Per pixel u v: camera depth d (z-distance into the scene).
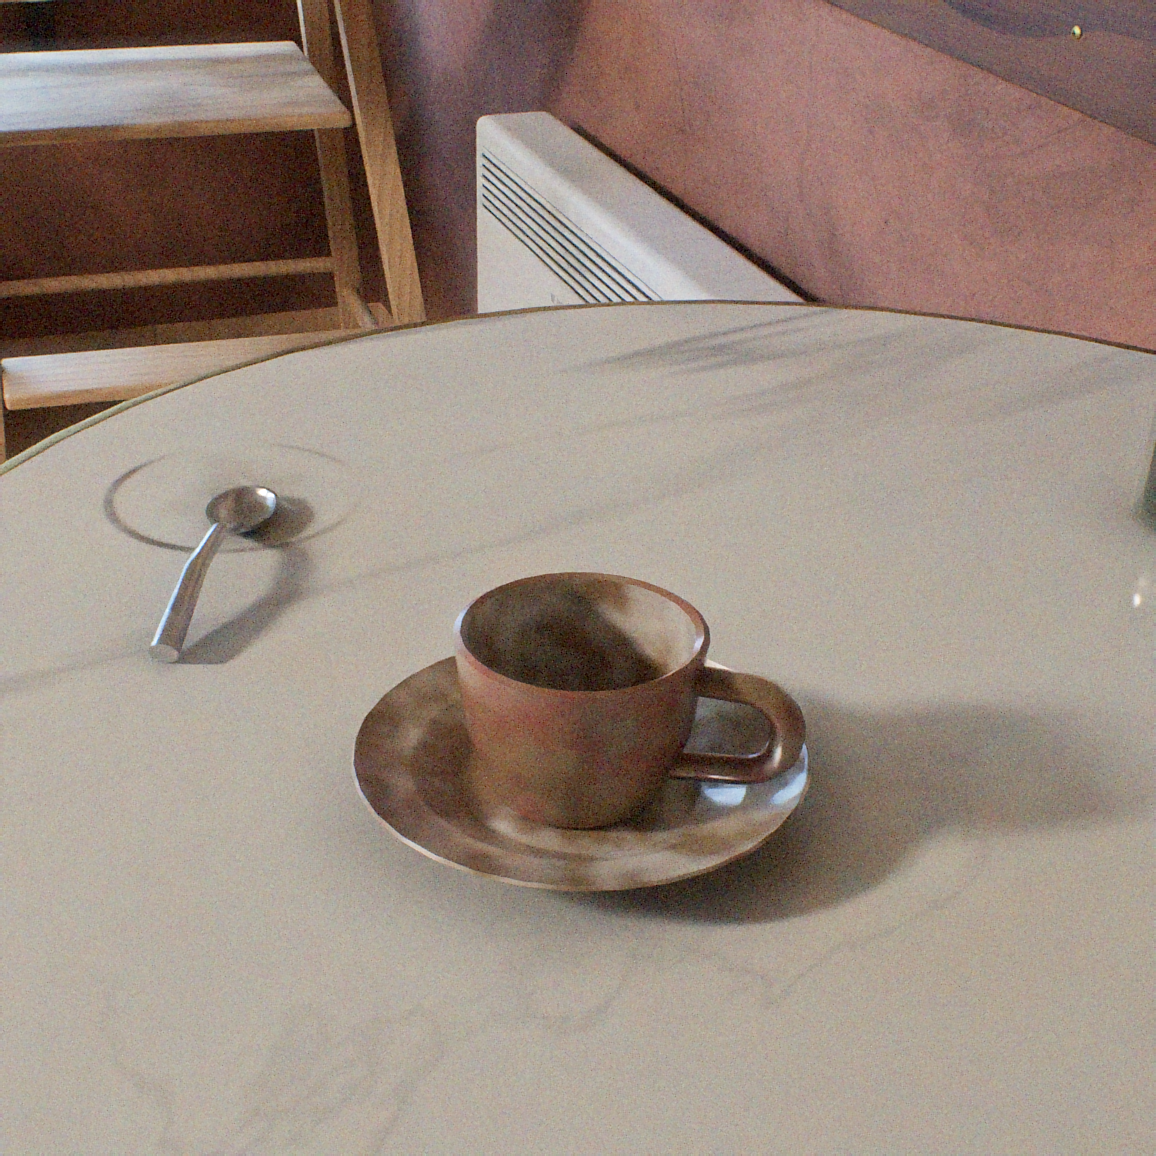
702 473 0.656
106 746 0.498
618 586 0.474
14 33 2.128
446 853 0.437
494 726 0.441
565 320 0.787
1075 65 0.909
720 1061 0.398
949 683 0.536
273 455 0.662
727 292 1.224
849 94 1.160
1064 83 0.920
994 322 0.795
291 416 0.692
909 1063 0.398
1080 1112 0.387
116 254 2.328
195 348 1.761
